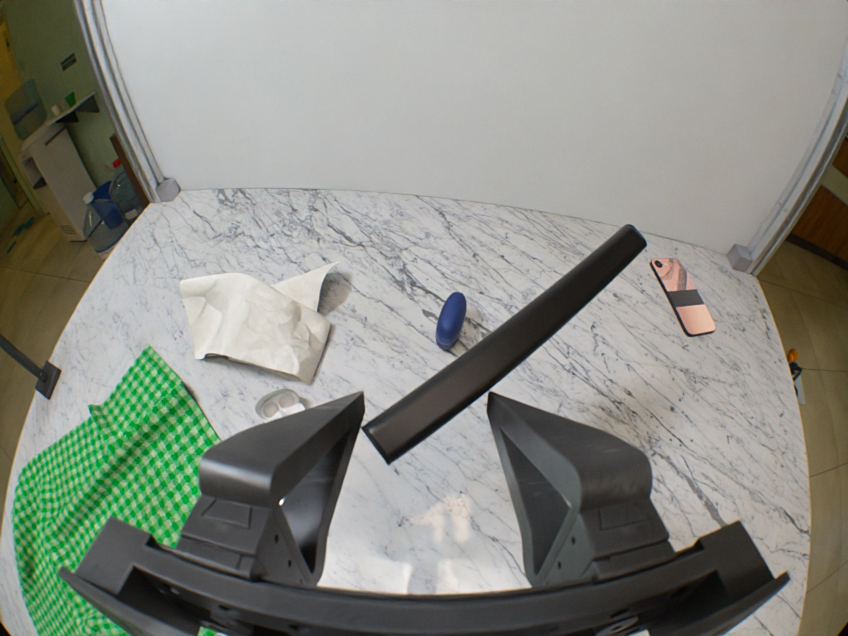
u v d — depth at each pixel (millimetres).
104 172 1628
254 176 589
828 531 586
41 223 1948
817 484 756
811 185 307
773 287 1442
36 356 1154
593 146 445
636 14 269
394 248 510
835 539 536
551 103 408
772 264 1559
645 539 53
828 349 1168
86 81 1042
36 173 1211
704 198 451
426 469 336
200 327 397
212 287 385
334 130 497
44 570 177
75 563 207
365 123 482
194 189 627
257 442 78
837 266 1636
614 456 69
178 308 450
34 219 2028
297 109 470
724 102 313
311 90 442
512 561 279
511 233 530
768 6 159
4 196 1916
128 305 453
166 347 411
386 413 120
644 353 408
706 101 325
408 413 119
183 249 522
